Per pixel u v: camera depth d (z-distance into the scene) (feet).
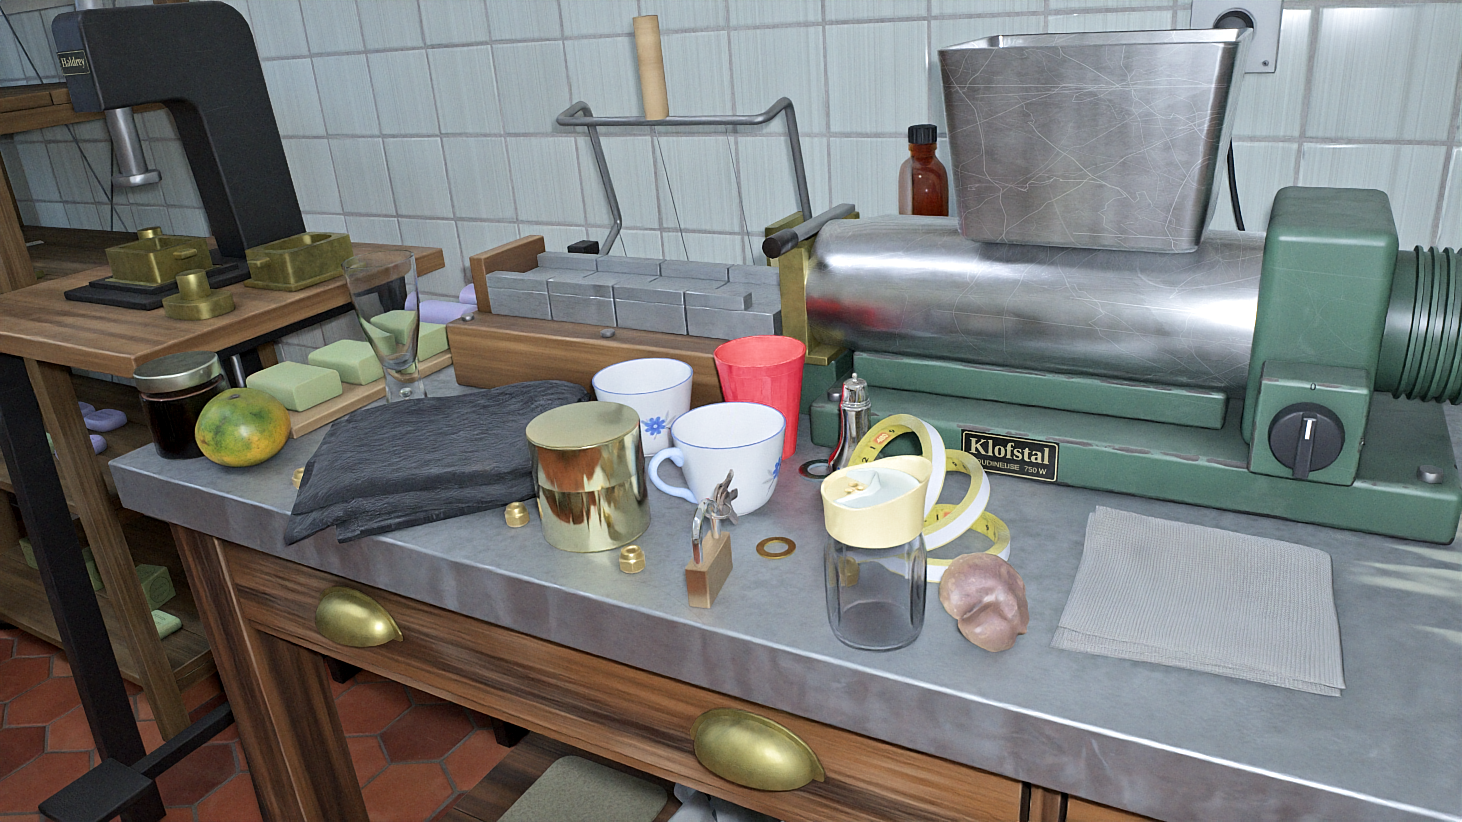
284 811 3.565
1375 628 1.866
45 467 4.692
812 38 3.914
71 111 5.047
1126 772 1.685
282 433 2.934
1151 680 1.784
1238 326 2.256
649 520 2.442
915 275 2.613
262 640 3.263
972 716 1.799
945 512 2.334
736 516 2.290
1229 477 2.264
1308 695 1.712
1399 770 1.534
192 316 3.872
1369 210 2.179
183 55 4.256
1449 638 1.819
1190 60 2.066
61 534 4.797
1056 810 1.921
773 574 2.205
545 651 2.483
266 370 3.345
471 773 5.658
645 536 2.400
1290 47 3.155
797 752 2.158
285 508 2.670
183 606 6.646
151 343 3.633
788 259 2.774
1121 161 2.227
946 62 2.312
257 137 4.624
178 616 6.535
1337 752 1.582
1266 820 1.589
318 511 2.541
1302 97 3.191
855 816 2.174
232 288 4.320
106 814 4.309
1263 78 3.225
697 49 4.171
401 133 5.155
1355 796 1.502
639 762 2.490
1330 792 1.518
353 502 2.522
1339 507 2.170
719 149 4.298
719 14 4.064
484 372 3.366
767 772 2.145
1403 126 3.084
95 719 5.063
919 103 3.808
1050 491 2.461
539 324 3.277
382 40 4.983
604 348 3.070
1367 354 2.106
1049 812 1.931
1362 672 1.755
